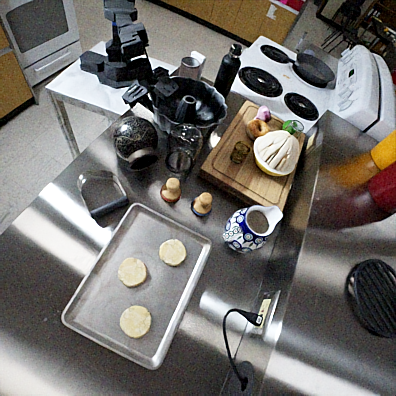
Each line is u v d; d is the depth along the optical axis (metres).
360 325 0.430
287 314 0.409
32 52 1.606
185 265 0.553
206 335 0.489
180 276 0.538
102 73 0.980
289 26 2.626
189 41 2.798
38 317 0.425
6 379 0.363
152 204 0.610
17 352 0.387
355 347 0.406
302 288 0.441
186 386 0.431
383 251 0.541
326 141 0.695
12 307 0.420
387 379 0.388
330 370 0.375
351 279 0.478
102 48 1.086
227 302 0.535
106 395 0.392
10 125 1.611
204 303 0.522
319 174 0.611
